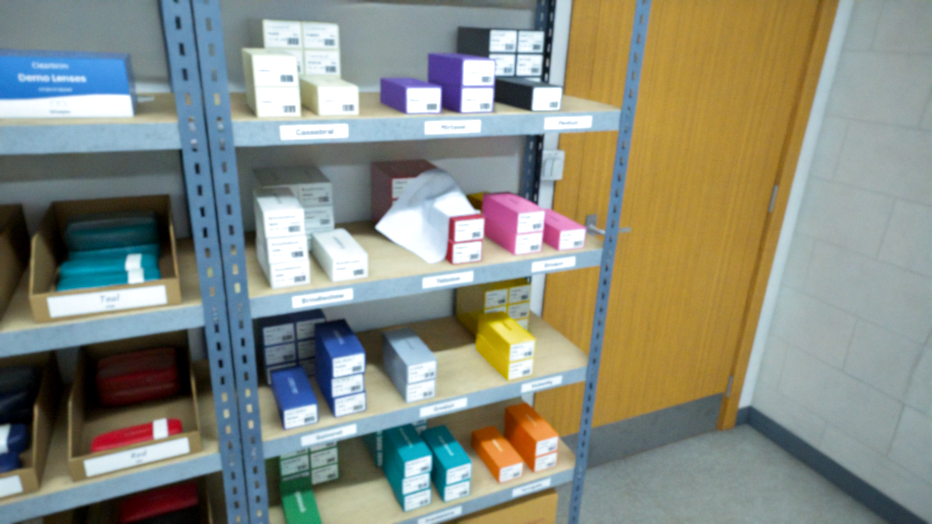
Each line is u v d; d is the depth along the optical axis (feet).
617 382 7.664
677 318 7.721
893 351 7.140
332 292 4.067
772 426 8.709
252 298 3.852
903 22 6.650
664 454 8.373
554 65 5.738
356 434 4.553
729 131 6.977
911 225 6.804
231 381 3.978
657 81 6.309
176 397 4.654
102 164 4.470
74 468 3.799
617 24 5.876
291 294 3.952
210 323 3.787
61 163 4.365
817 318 7.921
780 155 7.467
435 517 5.195
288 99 3.609
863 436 7.587
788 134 7.385
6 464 3.755
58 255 4.219
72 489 3.799
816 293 7.890
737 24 6.488
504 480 5.510
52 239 4.100
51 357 4.504
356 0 4.806
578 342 7.136
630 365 7.656
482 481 5.515
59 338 3.467
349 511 5.127
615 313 7.227
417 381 4.676
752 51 6.705
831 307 7.735
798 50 6.985
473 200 5.578
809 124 7.484
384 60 5.056
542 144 5.771
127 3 4.206
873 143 7.053
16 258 3.921
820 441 8.111
